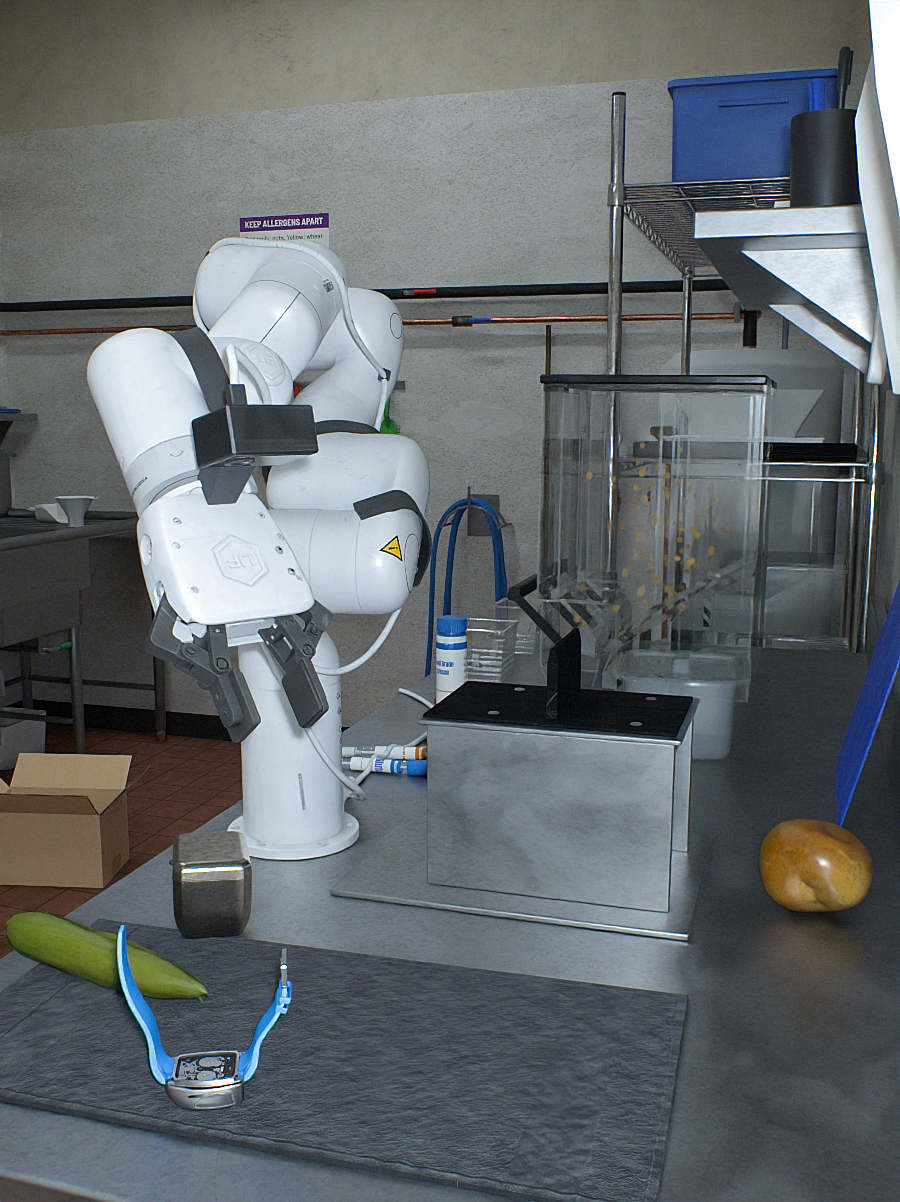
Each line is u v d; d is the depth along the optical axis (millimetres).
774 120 2011
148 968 799
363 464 1109
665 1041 756
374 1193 613
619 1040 758
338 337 1209
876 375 983
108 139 4491
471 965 871
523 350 4140
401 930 930
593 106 3940
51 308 4615
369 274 4265
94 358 845
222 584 778
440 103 4091
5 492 4787
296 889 1009
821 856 928
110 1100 688
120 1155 643
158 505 790
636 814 942
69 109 4524
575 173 3992
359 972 851
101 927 923
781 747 1439
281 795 1080
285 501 1127
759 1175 626
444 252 4170
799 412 2348
